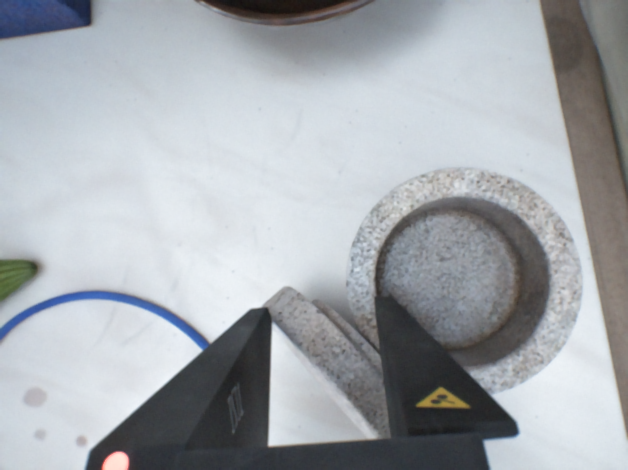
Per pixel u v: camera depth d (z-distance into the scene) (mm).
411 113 257
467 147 251
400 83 258
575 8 249
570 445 236
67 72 289
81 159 284
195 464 82
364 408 166
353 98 262
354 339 184
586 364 237
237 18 205
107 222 280
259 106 270
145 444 90
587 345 238
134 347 273
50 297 283
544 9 251
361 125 260
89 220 282
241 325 162
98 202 281
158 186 276
